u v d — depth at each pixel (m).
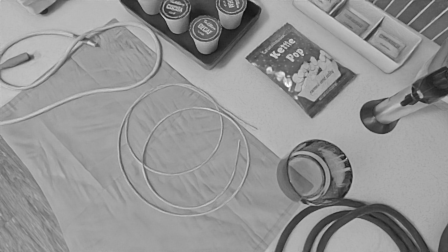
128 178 0.380
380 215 0.353
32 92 0.424
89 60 0.443
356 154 0.389
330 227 0.349
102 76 0.433
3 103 0.420
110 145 0.396
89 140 0.399
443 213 0.362
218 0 0.420
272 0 0.479
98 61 0.442
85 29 0.463
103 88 0.426
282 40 0.429
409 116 0.407
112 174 0.382
